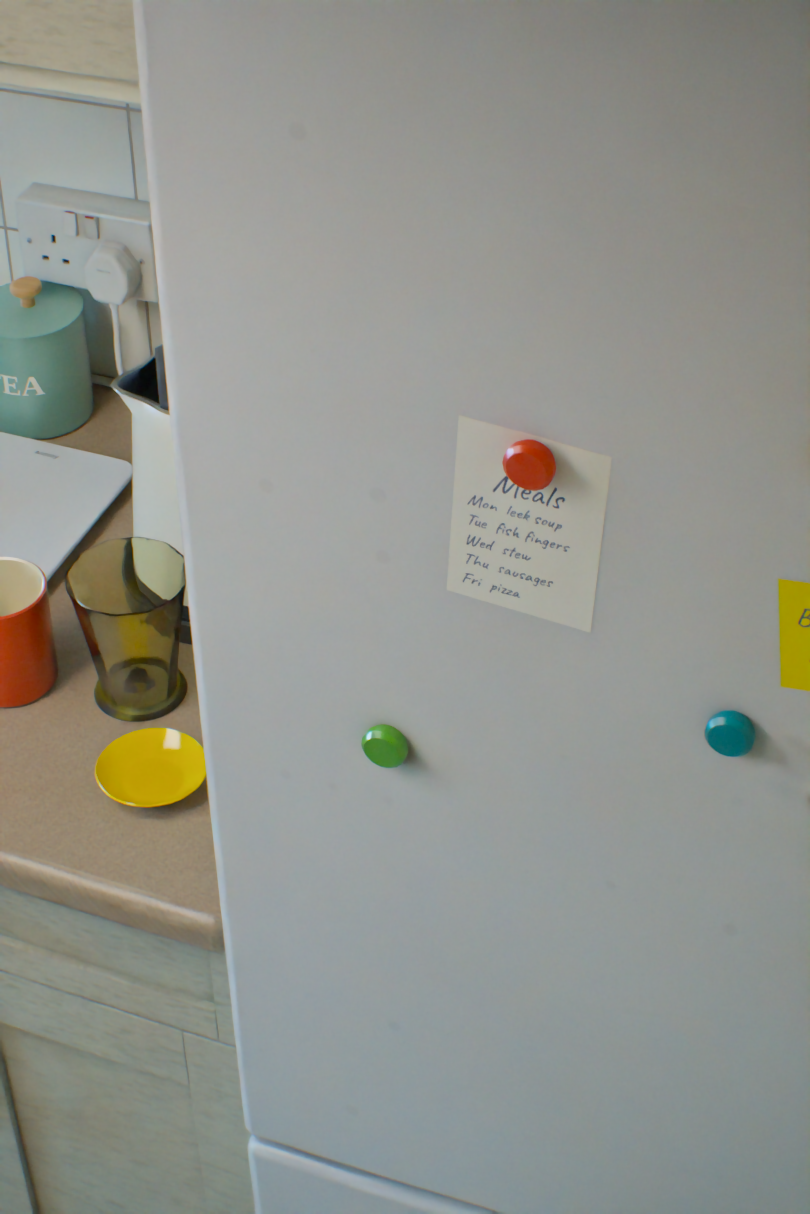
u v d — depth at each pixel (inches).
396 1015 63.49
